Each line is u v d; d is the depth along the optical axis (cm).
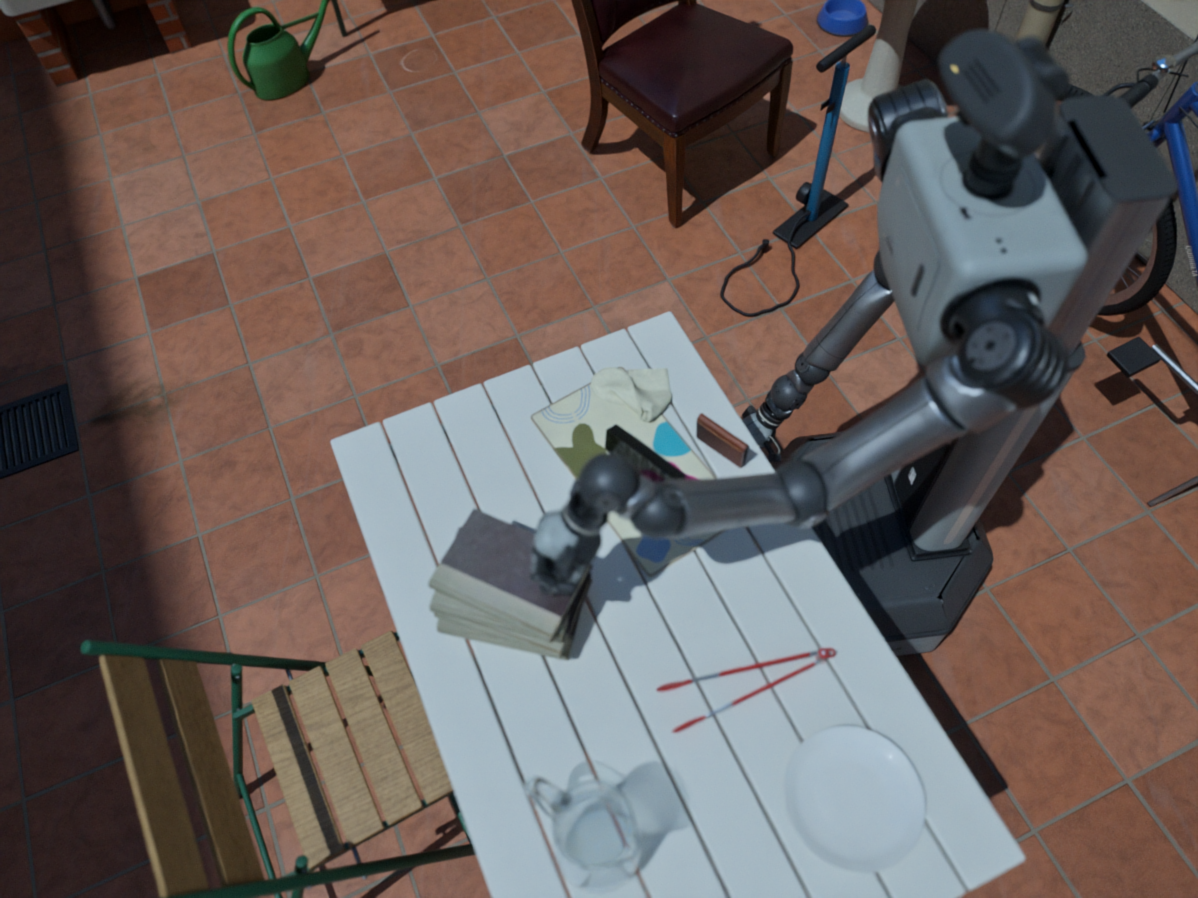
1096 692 214.3
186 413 264.0
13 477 254.5
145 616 231.6
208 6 368.1
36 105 338.8
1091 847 197.1
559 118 326.0
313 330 278.7
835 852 130.4
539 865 131.8
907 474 204.1
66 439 261.5
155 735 142.5
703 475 164.3
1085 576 229.4
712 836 133.1
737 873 130.5
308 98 336.0
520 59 344.1
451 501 163.4
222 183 313.8
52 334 281.1
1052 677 216.6
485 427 171.5
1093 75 273.2
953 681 216.8
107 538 243.7
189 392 267.9
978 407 121.9
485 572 142.4
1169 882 193.1
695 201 302.3
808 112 323.4
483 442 169.7
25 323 283.7
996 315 121.0
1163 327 269.2
